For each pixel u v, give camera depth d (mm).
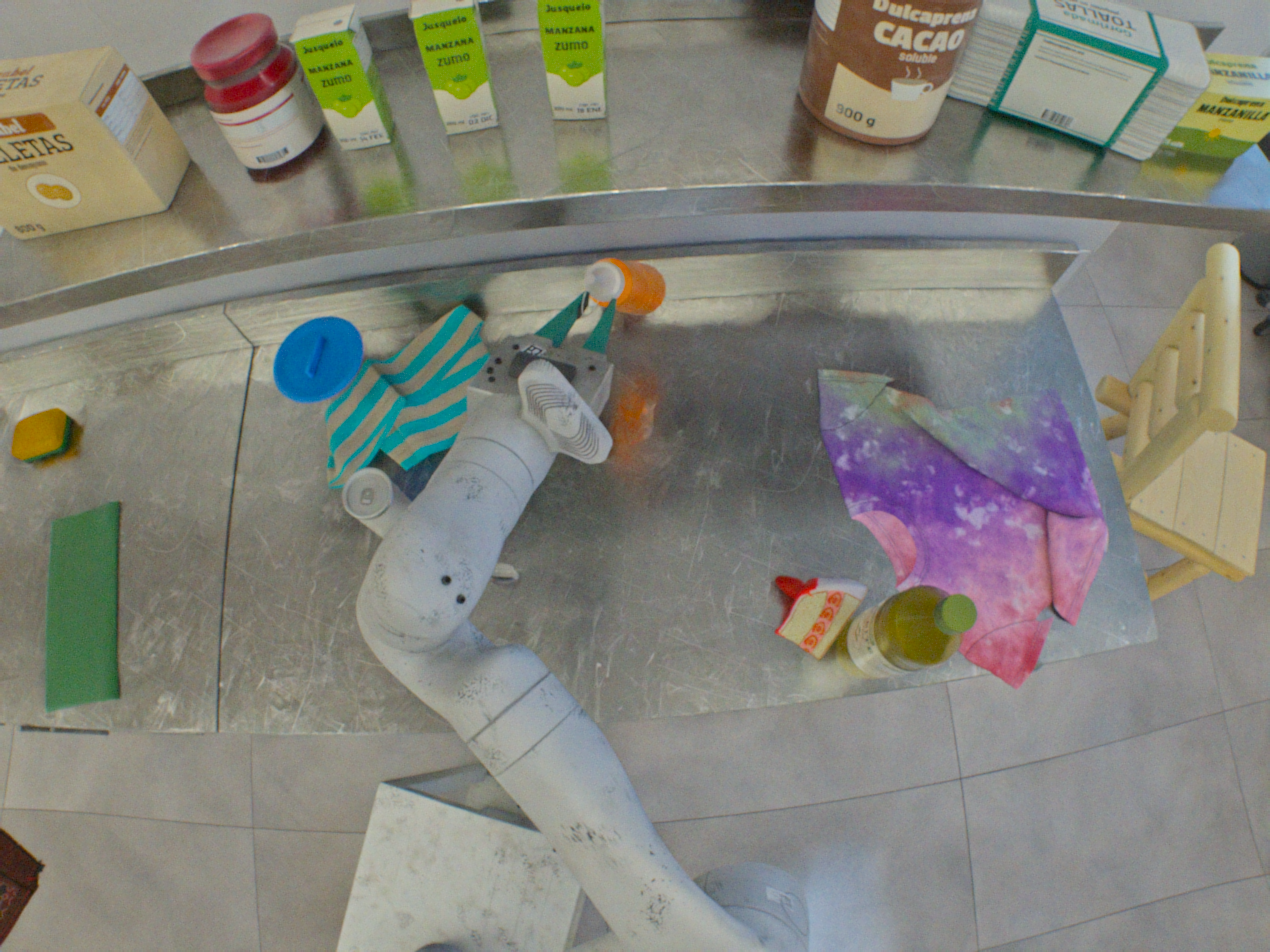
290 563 864
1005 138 514
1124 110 466
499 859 822
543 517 882
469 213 492
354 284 897
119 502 897
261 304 892
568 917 795
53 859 1453
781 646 821
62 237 501
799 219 879
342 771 1568
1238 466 1334
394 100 534
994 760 1551
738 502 885
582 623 834
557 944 782
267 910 1436
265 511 890
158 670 811
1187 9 536
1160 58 418
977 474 892
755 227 891
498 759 386
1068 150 512
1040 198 503
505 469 480
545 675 416
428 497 436
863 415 924
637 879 362
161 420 944
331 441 899
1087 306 2020
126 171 448
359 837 1511
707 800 1543
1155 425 1168
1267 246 1936
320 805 1536
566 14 420
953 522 869
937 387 941
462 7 405
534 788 380
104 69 392
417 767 1574
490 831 834
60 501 900
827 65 464
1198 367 1056
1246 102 461
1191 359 1071
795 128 511
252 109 441
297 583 854
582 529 876
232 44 409
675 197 497
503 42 559
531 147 506
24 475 917
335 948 1410
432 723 793
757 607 838
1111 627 815
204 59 404
